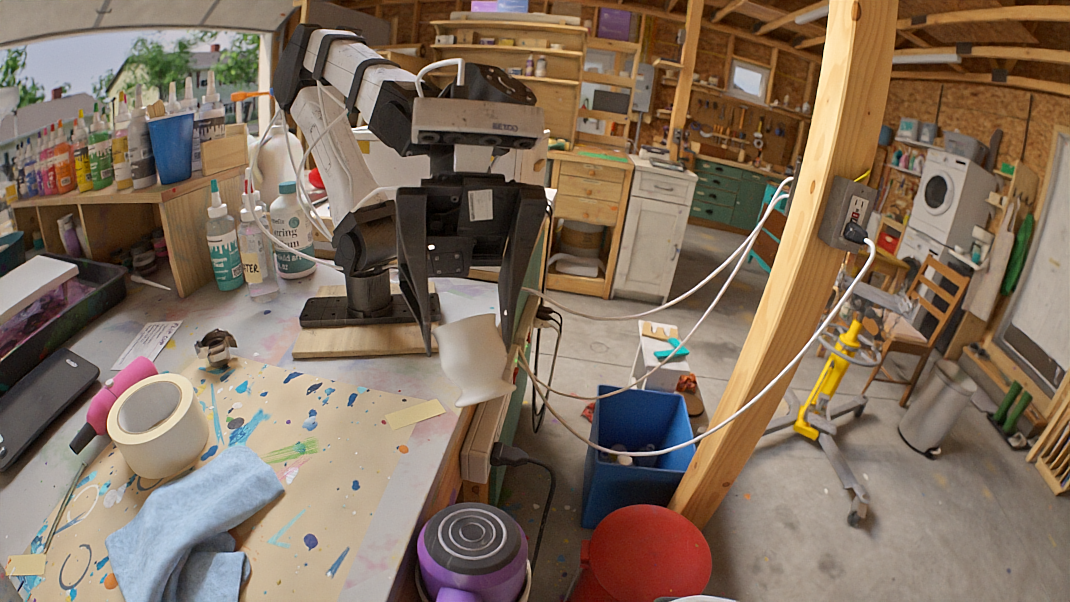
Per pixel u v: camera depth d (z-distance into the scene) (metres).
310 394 0.396
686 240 4.190
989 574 0.786
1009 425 1.543
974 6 1.118
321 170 0.458
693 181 2.227
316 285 0.615
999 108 1.909
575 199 2.374
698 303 2.796
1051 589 0.530
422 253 0.280
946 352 2.500
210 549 0.210
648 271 2.540
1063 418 1.265
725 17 4.131
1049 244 1.590
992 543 0.916
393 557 0.259
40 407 0.222
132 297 0.495
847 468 1.324
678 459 1.161
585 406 1.724
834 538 1.130
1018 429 1.614
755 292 3.144
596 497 1.084
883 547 1.057
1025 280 1.892
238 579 0.198
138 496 0.223
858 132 0.468
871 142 0.470
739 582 1.012
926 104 3.018
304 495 0.288
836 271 0.579
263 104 3.757
